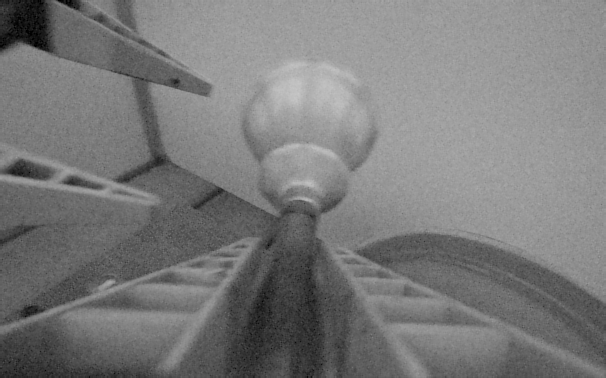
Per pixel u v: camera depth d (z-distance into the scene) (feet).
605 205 1.132
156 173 2.414
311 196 0.392
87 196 0.243
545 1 0.932
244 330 0.263
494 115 1.162
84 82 1.843
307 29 1.359
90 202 0.248
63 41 0.473
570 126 1.062
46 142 1.796
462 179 1.358
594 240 1.214
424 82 1.227
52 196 0.234
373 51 1.265
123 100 2.109
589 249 1.241
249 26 1.500
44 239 1.790
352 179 1.673
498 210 1.348
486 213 1.384
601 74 0.953
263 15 1.431
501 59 1.061
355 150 0.490
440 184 1.424
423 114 1.295
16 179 0.218
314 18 1.317
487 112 1.169
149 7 1.769
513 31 1.006
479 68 1.108
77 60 0.492
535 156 1.165
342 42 1.310
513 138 1.170
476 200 1.376
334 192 0.431
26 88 1.607
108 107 2.037
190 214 2.098
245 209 2.223
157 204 0.277
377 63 1.282
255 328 0.252
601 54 0.930
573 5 0.906
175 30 1.760
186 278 0.196
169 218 2.043
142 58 0.496
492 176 1.285
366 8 1.193
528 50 1.012
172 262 1.774
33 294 1.526
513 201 1.295
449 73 1.165
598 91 0.978
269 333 0.245
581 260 1.280
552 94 1.041
